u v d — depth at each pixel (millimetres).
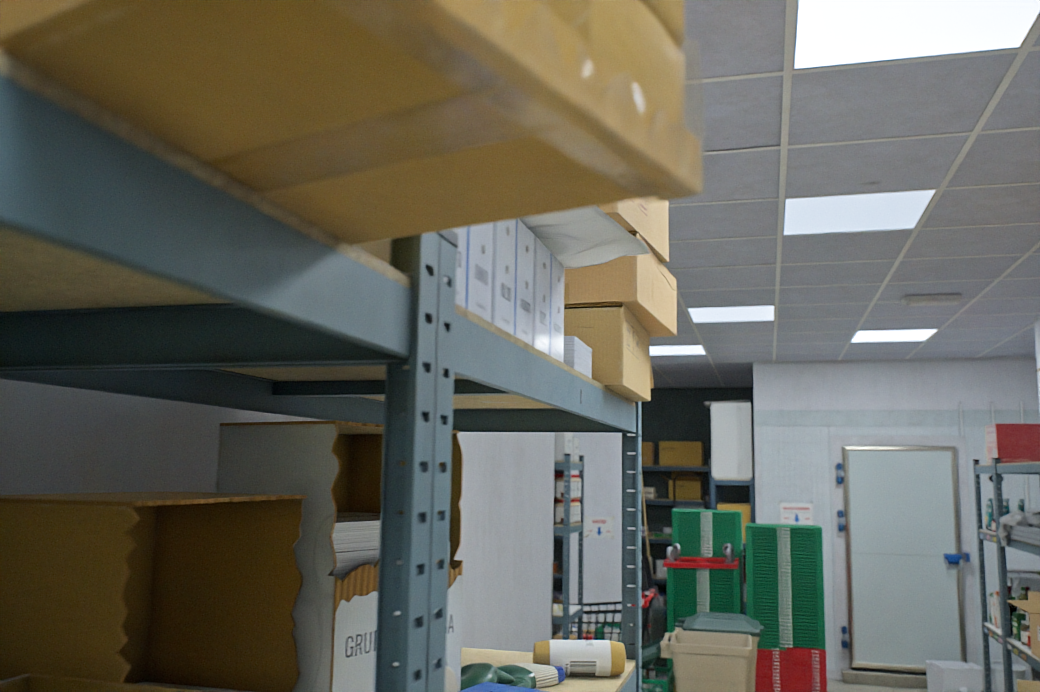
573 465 6213
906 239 4281
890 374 8569
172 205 405
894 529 8304
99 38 309
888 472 8384
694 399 11555
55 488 1034
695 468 10931
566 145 402
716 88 2648
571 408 1224
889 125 2900
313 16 291
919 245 4381
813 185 3508
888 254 4572
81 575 786
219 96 355
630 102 402
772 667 7144
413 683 653
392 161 426
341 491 1387
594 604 6901
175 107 367
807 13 2209
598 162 423
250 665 1066
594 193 470
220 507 1105
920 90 2635
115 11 291
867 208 3796
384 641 688
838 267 4866
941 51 2394
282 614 1064
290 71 332
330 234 556
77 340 795
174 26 299
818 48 2389
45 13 303
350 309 577
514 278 1006
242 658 1070
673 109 457
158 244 395
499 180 452
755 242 4382
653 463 11369
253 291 468
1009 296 5556
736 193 3628
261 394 1374
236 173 448
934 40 2335
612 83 387
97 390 1029
